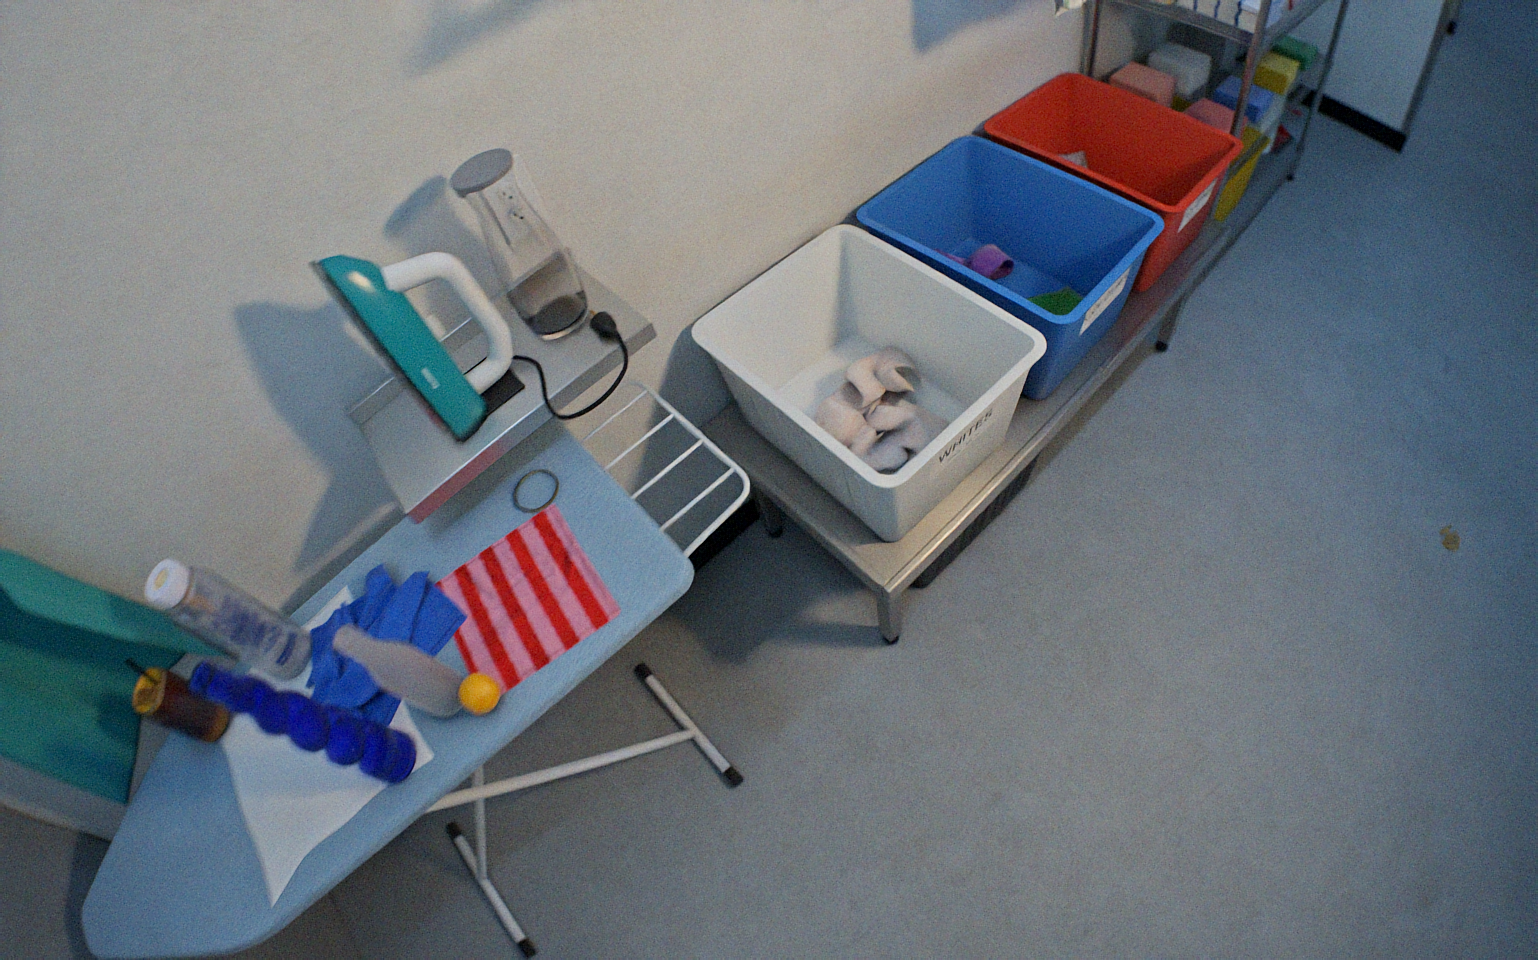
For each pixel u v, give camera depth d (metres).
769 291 1.304
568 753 1.583
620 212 1.030
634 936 1.323
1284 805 1.202
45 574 0.604
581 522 0.875
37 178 0.464
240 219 0.660
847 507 1.283
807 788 1.452
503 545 0.876
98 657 0.764
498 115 0.810
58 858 0.756
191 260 0.642
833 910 1.296
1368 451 1.598
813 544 1.784
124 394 0.655
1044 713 1.443
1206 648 1.436
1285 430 1.692
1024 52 1.447
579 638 0.785
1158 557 1.583
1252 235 2.116
